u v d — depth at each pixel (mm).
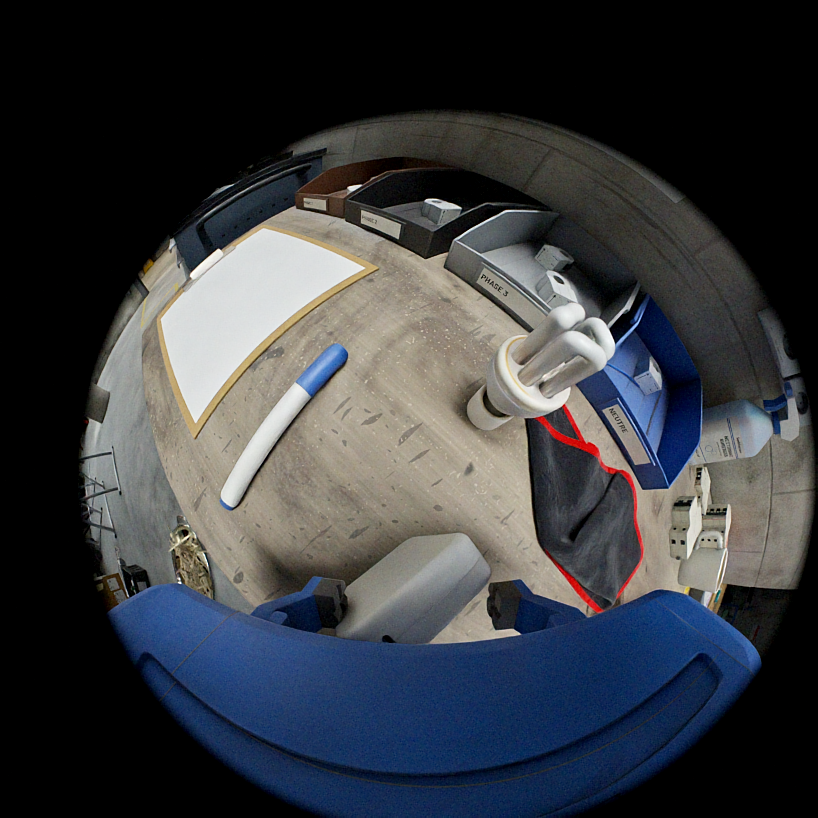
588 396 204
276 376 144
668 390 268
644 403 236
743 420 125
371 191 128
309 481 147
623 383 226
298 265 146
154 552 532
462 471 172
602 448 209
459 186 178
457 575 92
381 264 170
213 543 120
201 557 671
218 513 124
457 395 176
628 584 212
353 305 162
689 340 191
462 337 182
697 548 237
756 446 114
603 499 185
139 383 484
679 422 217
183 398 113
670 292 159
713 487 304
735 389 153
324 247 153
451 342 179
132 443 487
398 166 151
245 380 136
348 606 95
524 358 99
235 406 133
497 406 137
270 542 136
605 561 185
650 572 226
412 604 80
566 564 170
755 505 184
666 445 222
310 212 150
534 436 180
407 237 161
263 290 136
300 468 146
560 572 187
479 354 184
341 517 150
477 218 147
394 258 174
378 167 135
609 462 210
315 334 153
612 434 212
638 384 232
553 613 73
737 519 253
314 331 153
